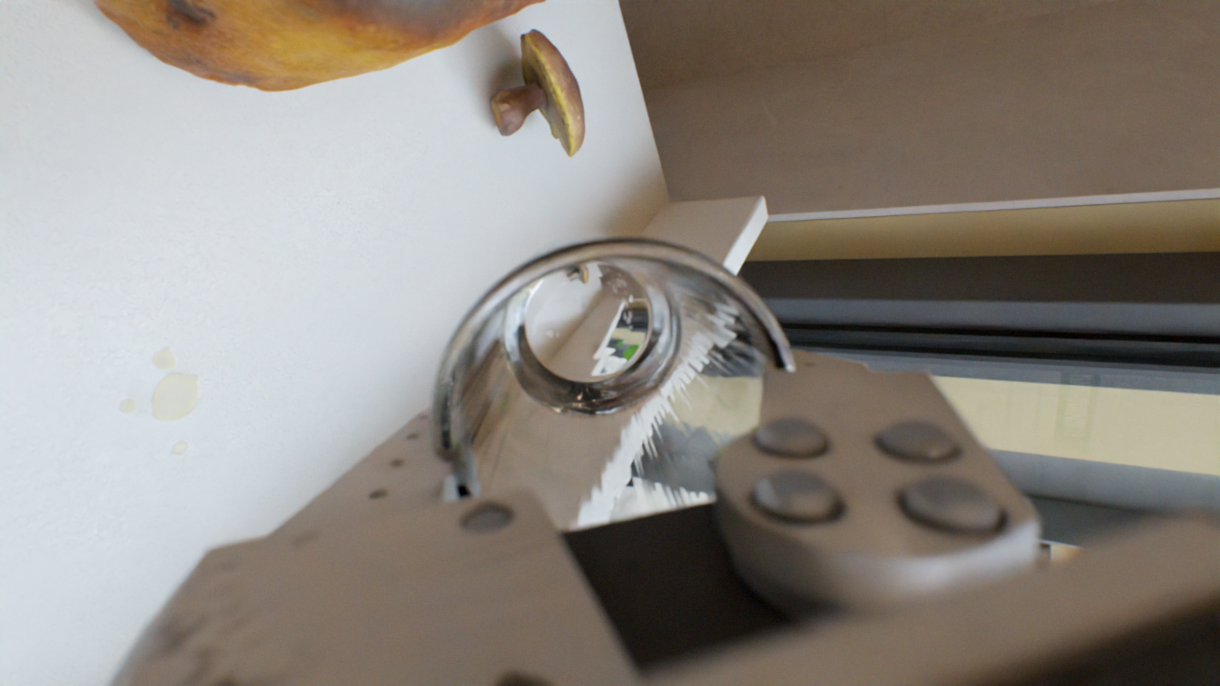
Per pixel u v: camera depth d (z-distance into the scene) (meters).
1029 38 0.568
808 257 0.446
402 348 0.245
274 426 0.203
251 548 0.050
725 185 0.503
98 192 0.161
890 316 0.389
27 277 0.150
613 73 0.367
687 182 0.532
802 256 0.447
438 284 0.259
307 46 0.147
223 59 0.158
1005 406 0.448
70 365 0.157
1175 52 0.457
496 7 0.163
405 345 0.246
